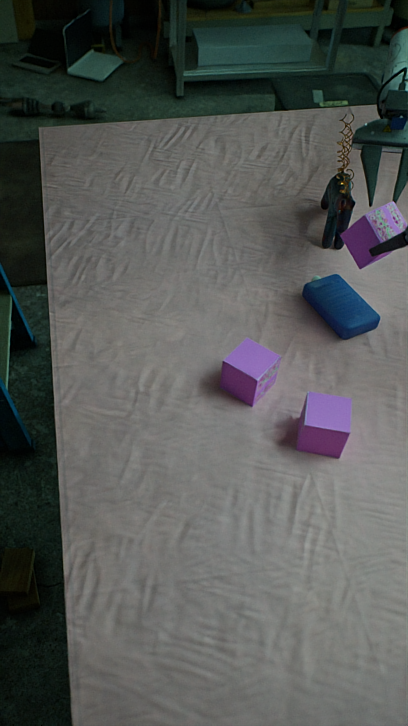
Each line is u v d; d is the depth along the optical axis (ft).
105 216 4.916
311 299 4.234
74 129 5.738
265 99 12.308
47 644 5.806
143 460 3.506
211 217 4.914
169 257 4.607
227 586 3.055
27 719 5.412
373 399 3.784
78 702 2.728
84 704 2.723
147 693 2.751
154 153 5.490
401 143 3.724
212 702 2.730
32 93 12.422
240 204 5.023
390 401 3.775
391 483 3.420
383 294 4.367
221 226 4.842
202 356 3.997
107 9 12.875
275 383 3.859
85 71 12.880
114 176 5.264
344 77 10.932
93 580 3.071
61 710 5.458
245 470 3.468
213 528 3.248
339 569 3.111
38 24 14.138
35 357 8.034
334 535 3.226
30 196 10.208
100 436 3.606
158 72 13.009
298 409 3.734
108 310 4.256
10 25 13.651
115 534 3.224
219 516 3.291
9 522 6.580
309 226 4.847
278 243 4.715
